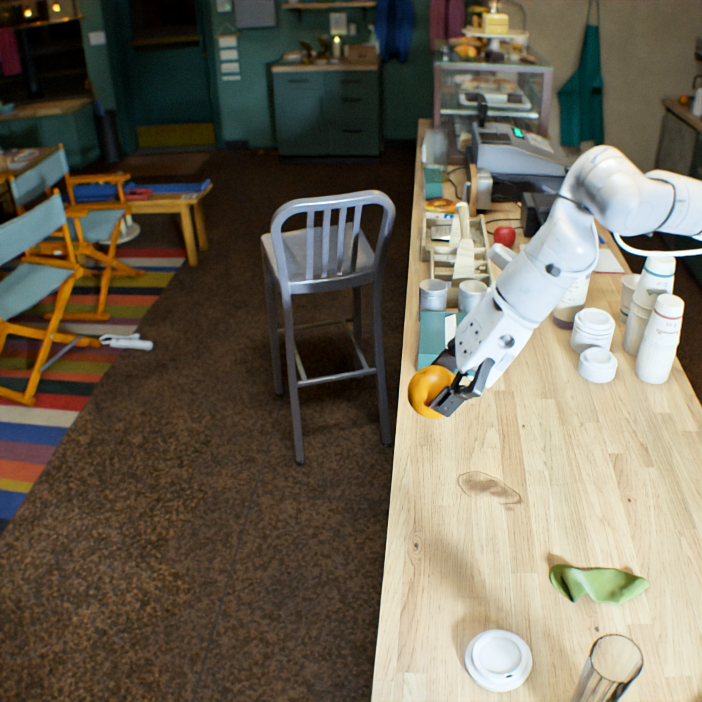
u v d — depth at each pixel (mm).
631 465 1109
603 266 1752
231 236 4229
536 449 1158
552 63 3806
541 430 1201
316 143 5306
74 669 1698
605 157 637
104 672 1697
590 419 1221
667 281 1279
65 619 1845
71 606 1887
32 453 2495
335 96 5047
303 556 2074
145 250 4106
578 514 1022
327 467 2423
